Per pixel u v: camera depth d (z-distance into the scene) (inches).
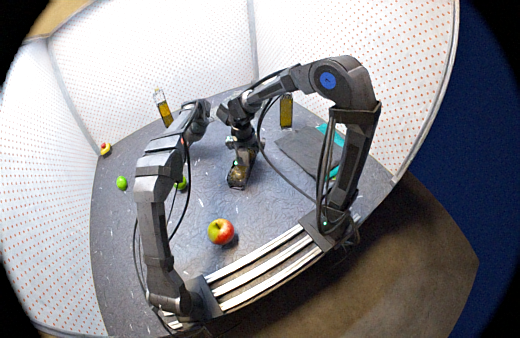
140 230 10.26
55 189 13.79
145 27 22.57
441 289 29.63
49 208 11.16
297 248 18.19
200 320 12.16
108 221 21.61
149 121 38.85
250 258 17.84
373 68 18.71
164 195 11.57
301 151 27.46
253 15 32.20
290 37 28.59
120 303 13.51
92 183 27.06
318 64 7.77
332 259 47.84
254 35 36.78
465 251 33.91
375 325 31.00
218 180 25.86
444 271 33.69
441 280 32.00
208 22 29.66
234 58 40.18
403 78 15.40
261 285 15.85
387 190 22.59
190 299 11.38
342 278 43.49
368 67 19.34
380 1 10.44
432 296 29.71
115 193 25.33
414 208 54.15
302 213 21.73
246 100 15.12
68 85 17.95
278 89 11.82
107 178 27.96
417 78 13.50
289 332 34.79
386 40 14.14
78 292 9.89
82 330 5.76
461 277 27.67
